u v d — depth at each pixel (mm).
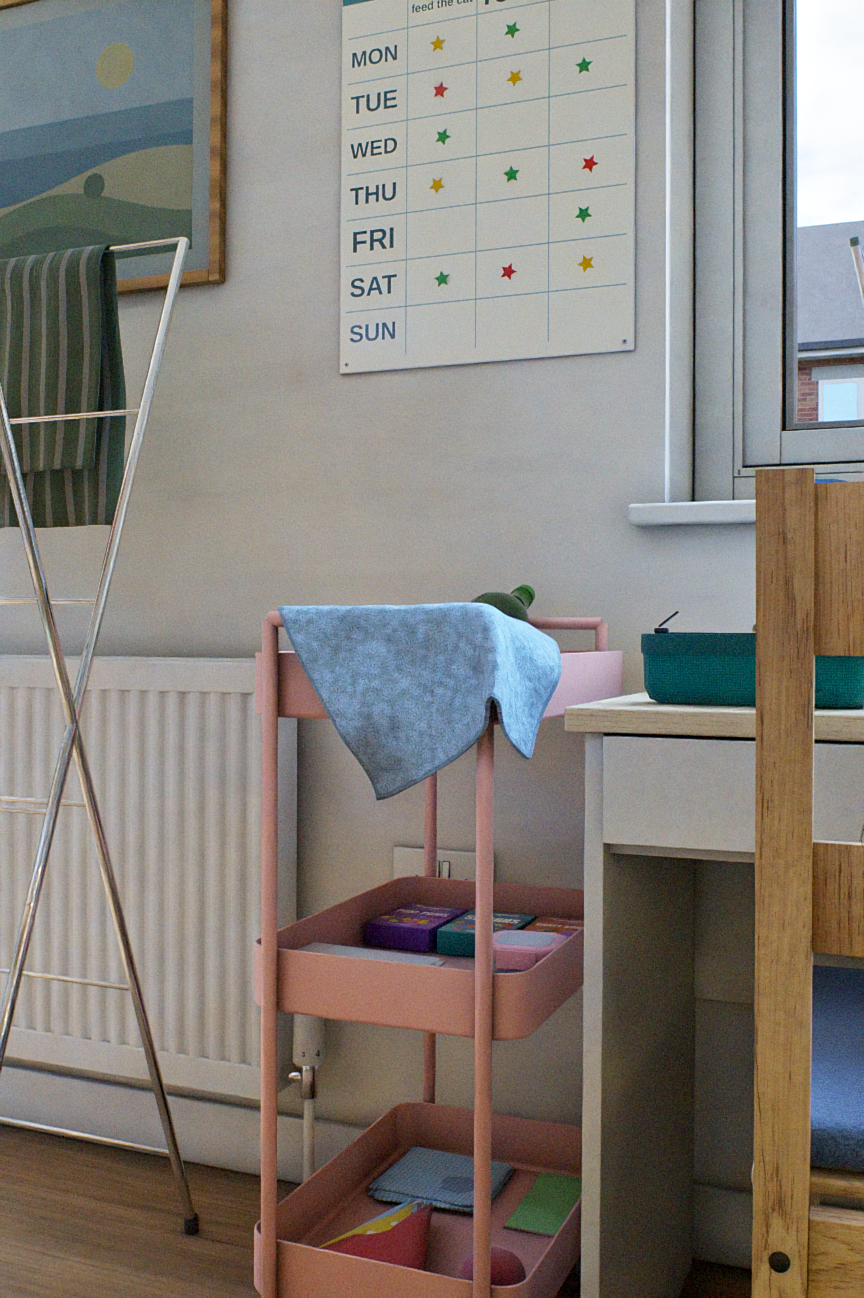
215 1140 1811
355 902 1481
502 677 1092
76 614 1919
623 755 1083
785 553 701
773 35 1706
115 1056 1768
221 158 1803
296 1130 1760
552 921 1500
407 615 1156
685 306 1690
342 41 1737
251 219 1799
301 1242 1354
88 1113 1897
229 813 1702
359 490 1735
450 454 1683
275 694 1221
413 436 1704
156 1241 1588
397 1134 1598
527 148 1635
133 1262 1533
